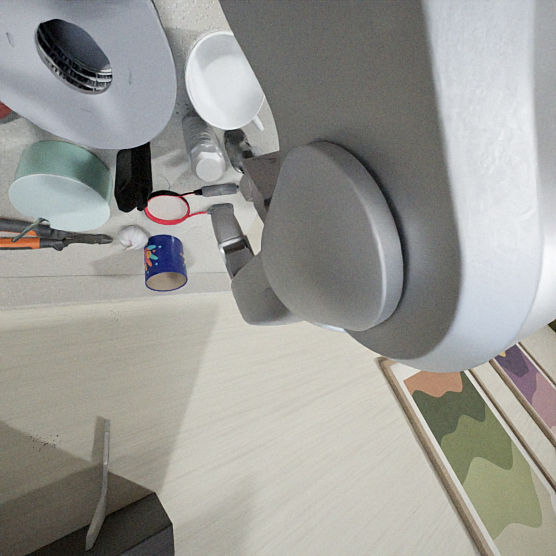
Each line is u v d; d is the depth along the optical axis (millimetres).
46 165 264
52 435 366
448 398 819
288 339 676
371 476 549
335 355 719
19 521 309
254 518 414
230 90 299
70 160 282
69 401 397
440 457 657
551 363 1459
